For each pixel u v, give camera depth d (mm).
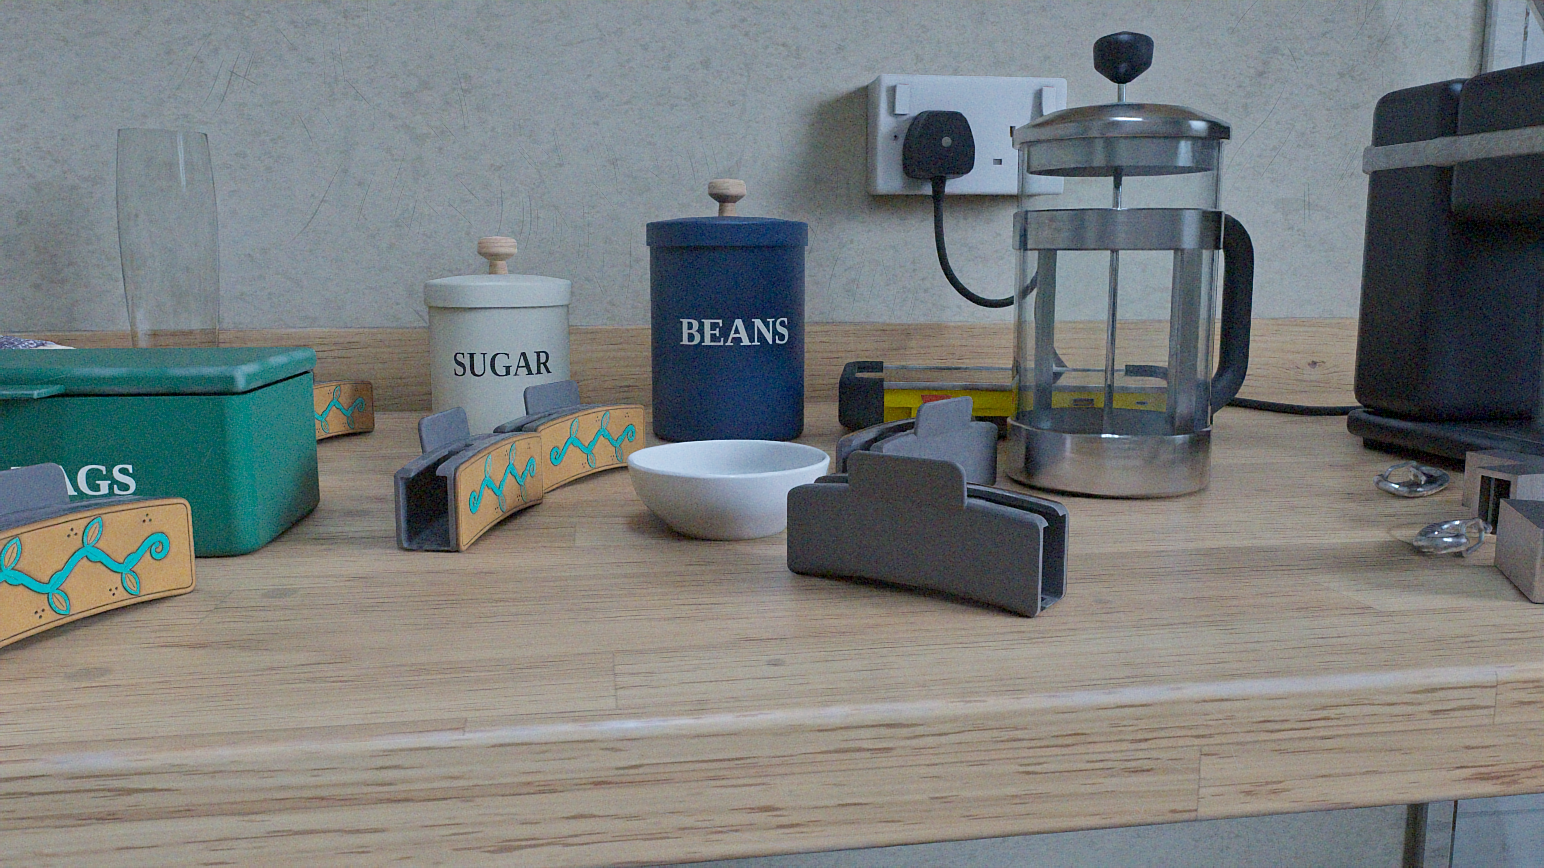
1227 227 598
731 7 865
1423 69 958
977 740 302
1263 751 316
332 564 432
